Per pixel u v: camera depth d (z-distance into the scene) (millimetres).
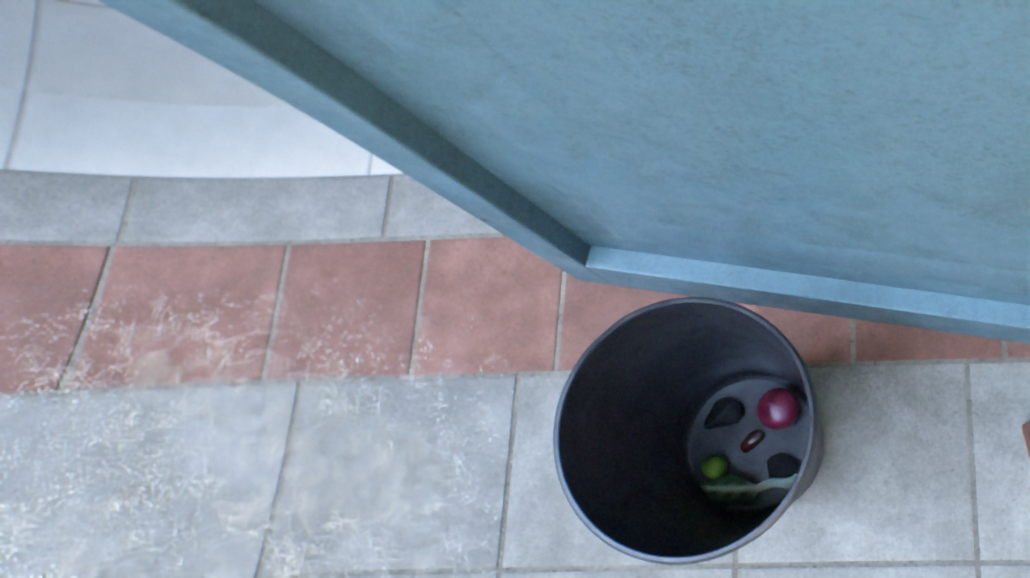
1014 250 688
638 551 640
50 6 1155
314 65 509
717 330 775
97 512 987
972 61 401
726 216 725
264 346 1027
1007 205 586
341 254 1051
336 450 986
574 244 885
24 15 1152
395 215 1060
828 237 738
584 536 940
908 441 941
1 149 1107
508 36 455
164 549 971
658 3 396
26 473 1004
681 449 941
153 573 965
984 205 594
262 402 1008
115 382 1026
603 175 662
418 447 980
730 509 927
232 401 1010
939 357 963
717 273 904
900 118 475
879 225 679
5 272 1067
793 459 939
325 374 1012
